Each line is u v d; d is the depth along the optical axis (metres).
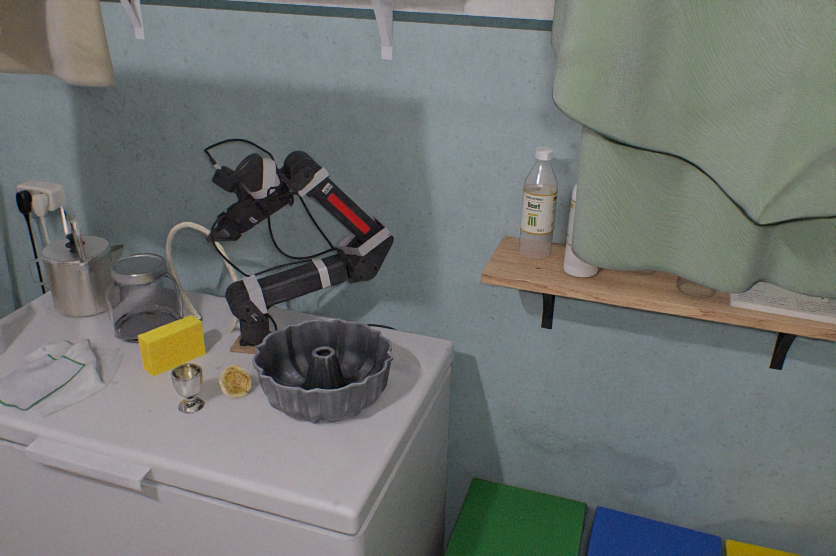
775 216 0.602
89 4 0.781
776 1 0.554
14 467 1.407
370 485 1.220
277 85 1.627
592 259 0.721
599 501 1.819
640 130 0.625
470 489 1.814
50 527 1.453
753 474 1.651
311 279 1.559
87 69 0.807
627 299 1.359
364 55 1.535
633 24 0.580
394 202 1.655
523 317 1.672
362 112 1.589
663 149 0.645
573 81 0.590
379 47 1.517
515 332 1.695
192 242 1.889
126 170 1.860
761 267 0.691
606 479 1.785
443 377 1.614
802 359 1.506
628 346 1.619
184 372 1.387
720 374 1.577
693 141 0.643
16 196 1.928
